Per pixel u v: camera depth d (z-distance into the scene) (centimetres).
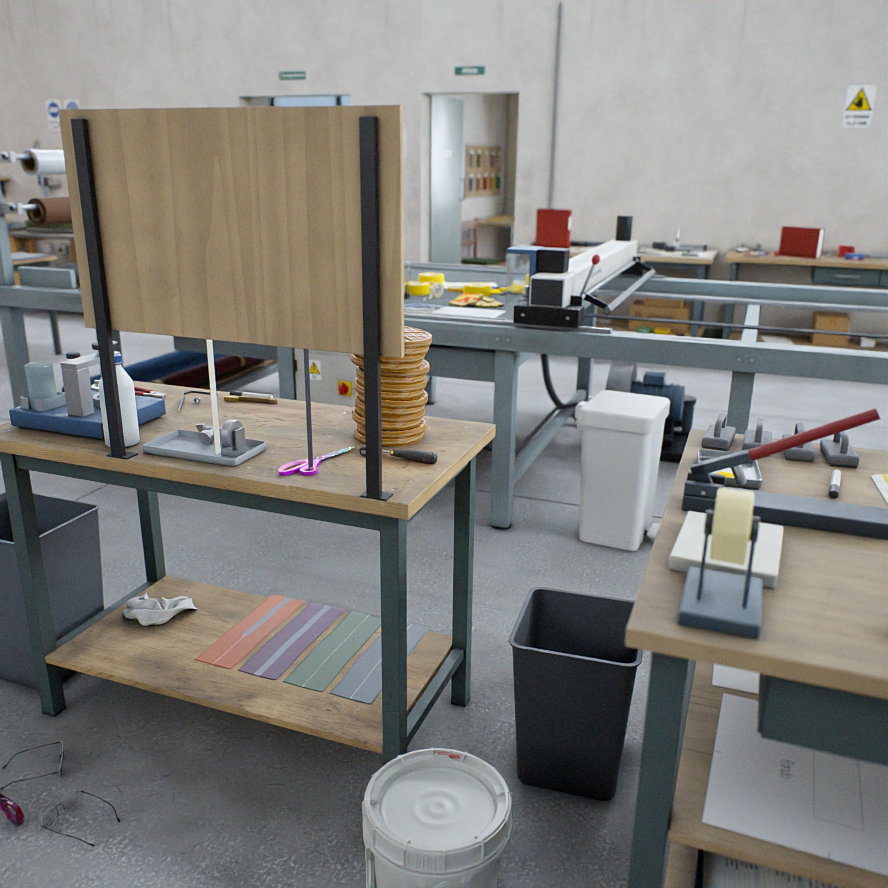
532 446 404.7
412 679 222.8
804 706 113.3
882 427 511.8
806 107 637.3
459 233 883.2
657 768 125.0
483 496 398.6
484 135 1031.3
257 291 169.5
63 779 213.7
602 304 340.3
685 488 154.8
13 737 229.0
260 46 779.2
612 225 713.7
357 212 156.7
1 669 252.4
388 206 154.1
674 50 657.9
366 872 177.6
